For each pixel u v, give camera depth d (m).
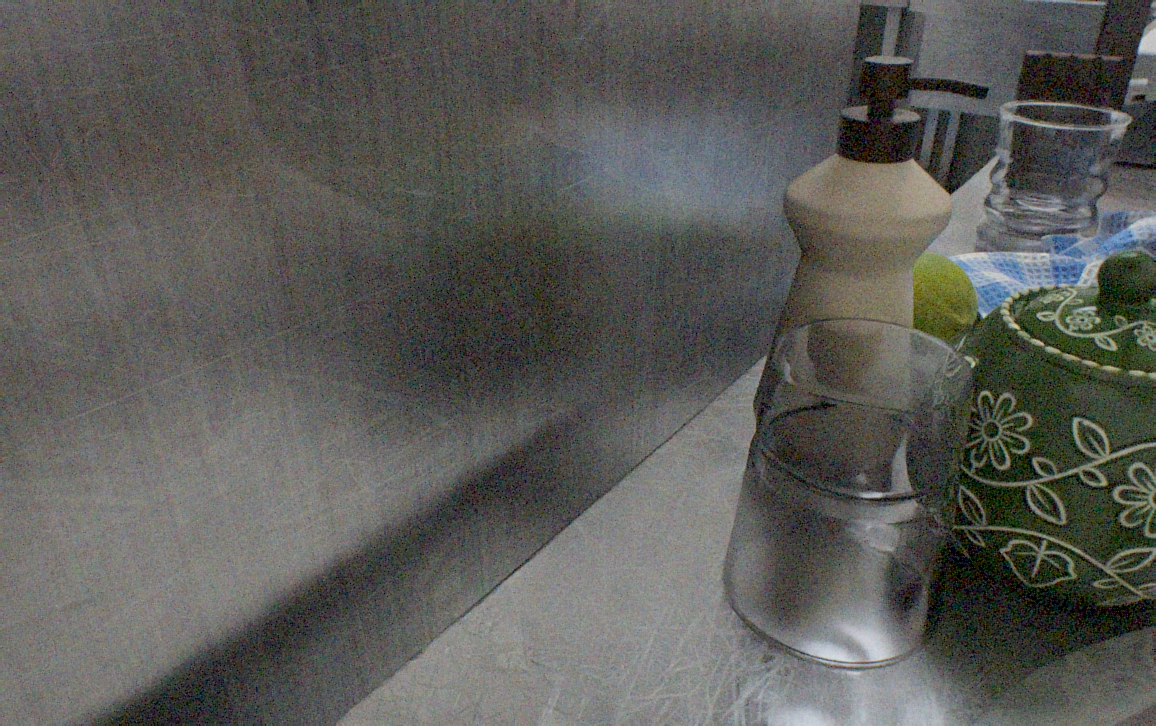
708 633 0.304
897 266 0.346
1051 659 0.291
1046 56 0.683
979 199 0.734
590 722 0.271
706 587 0.324
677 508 0.366
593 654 0.296
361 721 0.273
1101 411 0.272
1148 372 0.274
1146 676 0.274
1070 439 0.276
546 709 0.276
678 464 0.395
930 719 0.271
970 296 0.455
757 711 0.274
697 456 0.400
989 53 2.292
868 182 0.333
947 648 0.296
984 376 0.302
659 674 0.288
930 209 0.330
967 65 2.336
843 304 0.355
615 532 0.353
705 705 0.277
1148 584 0.284
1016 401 0.288
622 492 0.377
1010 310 0.316
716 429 0.420
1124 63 0.749
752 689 0.282
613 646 0.299
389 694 0.282
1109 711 0.263
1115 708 0.264
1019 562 0.298
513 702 0.279
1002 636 0.301
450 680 0.287
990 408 0.296
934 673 0.287
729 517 0.361
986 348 0.306
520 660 0.294
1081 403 0.275
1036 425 0.283
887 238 0.329
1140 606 0.312
